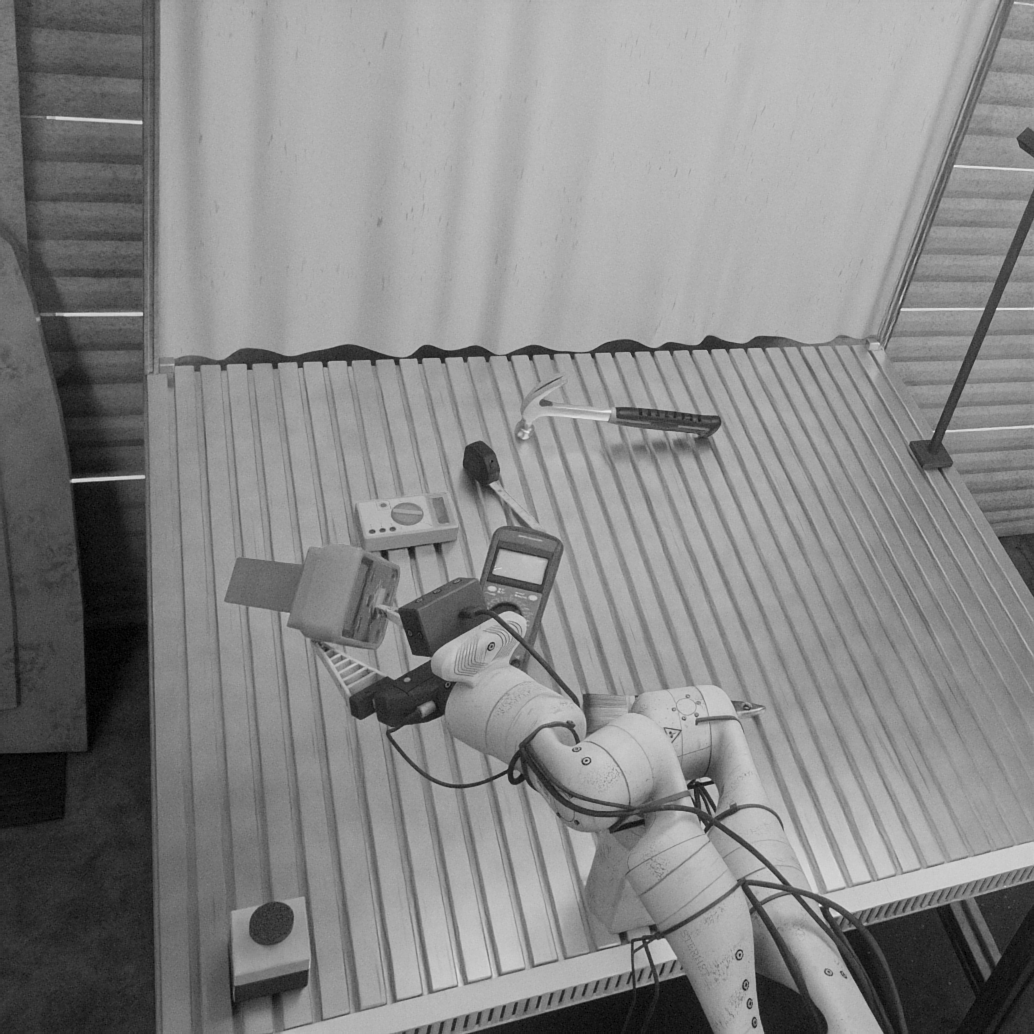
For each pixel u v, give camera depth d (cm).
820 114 224.6
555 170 209.3
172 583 171.0
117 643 245.7
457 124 198.0
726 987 107.5
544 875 155.8
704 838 112.3
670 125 213.0
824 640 195.8
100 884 212.3
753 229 232.4
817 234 238.9
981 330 220.9
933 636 203.5
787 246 239.6
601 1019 218.6
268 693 162.8
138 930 208.6
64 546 214.1
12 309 197.6
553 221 214.9
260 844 149.3
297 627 127.0
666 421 217.2
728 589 199.6
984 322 220.0
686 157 217.3
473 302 218.8
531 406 206.7
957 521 225.0
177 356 202.0
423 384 214.9
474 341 223.8
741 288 239.2
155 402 193.9
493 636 120.4
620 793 110.3
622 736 113.2
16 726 221.4
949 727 189.7
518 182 206.4
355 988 140.4
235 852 146.6
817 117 224.7
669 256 227.6
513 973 145.4
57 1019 195.9
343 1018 136.9
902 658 197.5
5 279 195.5
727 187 223.1
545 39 194.1
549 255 218.7
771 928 113.5
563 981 146.3
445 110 195.9
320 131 190.8
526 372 222.7
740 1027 107.2
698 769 138.4
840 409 239.6
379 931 145.6
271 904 135.6
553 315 225.4
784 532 210.8
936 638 202.7
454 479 199.2
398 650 173.1
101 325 213.7
